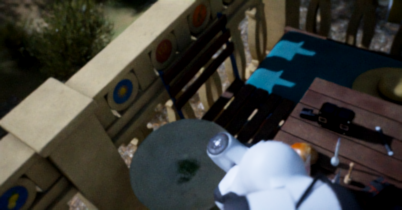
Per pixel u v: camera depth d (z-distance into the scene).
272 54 2.147
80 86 1.336
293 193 0.555
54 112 1.232
